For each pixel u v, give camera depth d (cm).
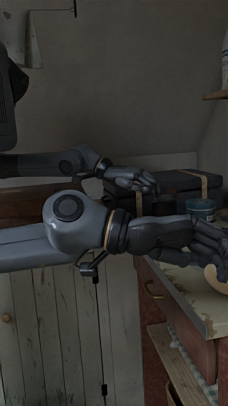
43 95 141.2
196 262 50.1
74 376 133.0
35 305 125.1
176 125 168.5
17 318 124.7
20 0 111.1
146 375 130.7
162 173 154.4
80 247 46.8
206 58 141.1
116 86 144.1
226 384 61.5
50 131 157.2
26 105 143.6
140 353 136.6
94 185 180.2
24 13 96.7
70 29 121.5
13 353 126.8
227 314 61.3
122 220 45.4
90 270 51.8
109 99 148.8
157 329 123.9
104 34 125.2
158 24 125.9
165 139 175.0
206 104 161.1
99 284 128.1
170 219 46.2
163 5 120.7
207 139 173.6
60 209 45.1
